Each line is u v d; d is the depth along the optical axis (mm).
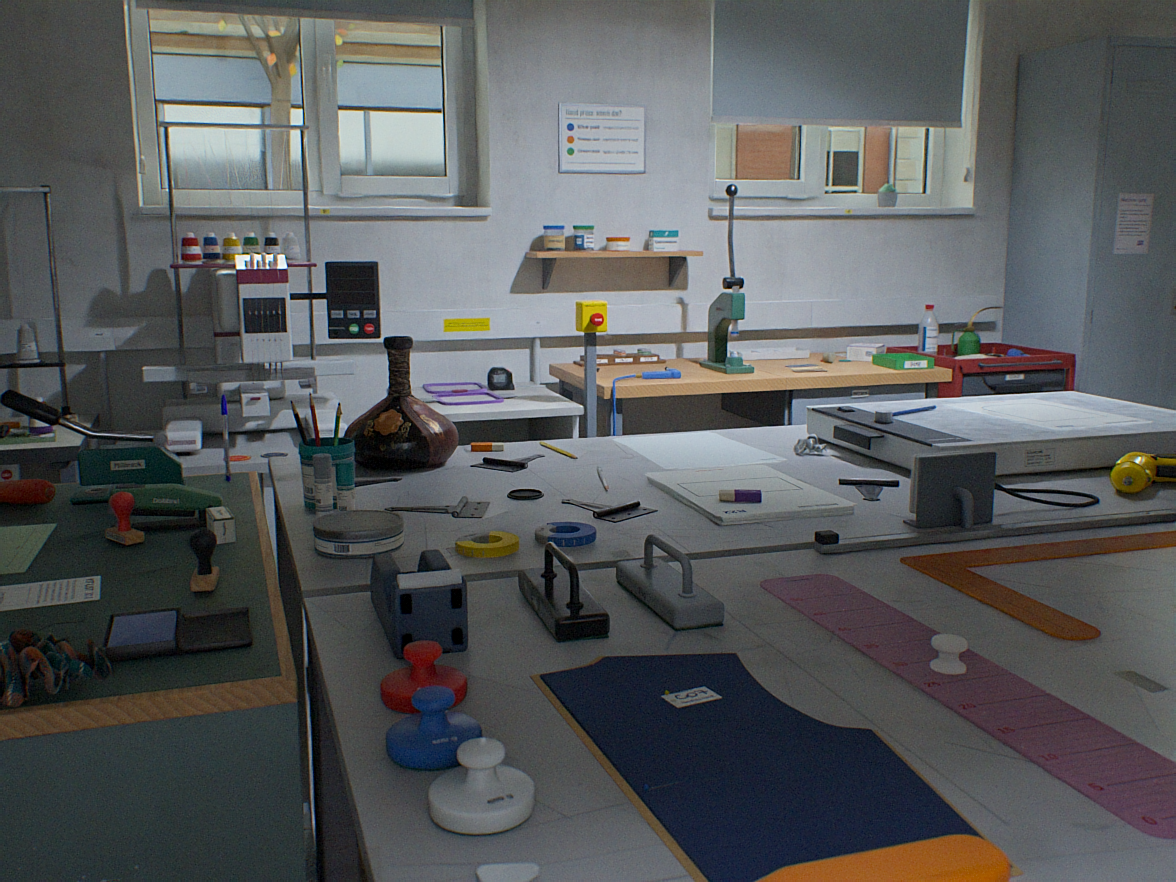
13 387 3564
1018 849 779
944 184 4638
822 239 4310
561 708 999
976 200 4481
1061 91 4217
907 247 4424
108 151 3532
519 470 1968
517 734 951
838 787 855
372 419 1971
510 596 1303
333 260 3786
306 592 1332
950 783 869
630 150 4020
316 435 1739
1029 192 4404
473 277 3935
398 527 1479
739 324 4214
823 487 1836
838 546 1470
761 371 3758
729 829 796
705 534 1560
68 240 3540
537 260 3993
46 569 1484
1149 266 4212
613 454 2104
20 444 3081
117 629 1222
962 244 4495
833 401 3700
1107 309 4189
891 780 866
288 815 1152
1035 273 4396
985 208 4499
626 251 3959
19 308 3532
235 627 1257
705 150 4111
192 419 3407
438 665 1053
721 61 4130
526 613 1246
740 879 736
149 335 3610
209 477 2017
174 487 1670
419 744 893
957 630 1192
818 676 1071
